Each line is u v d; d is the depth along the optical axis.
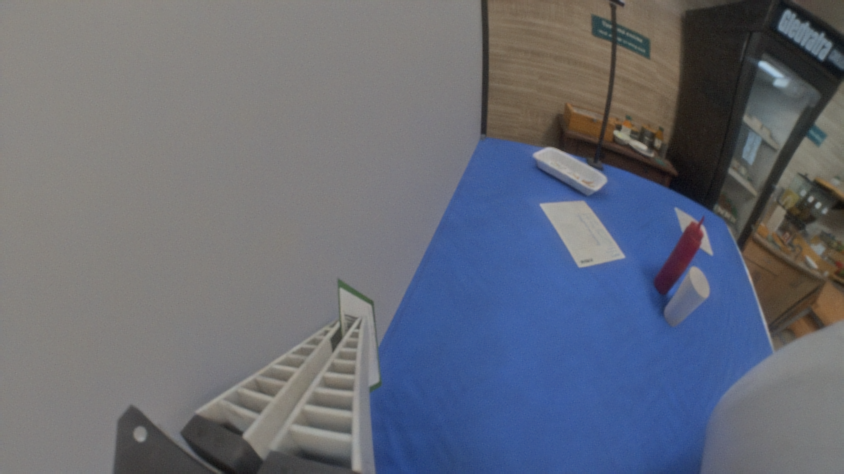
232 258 0.132
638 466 0.173
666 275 0.374
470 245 0.537
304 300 0.210
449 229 0.573
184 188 0.090
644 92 0.930
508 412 0.308
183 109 0.073
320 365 0.100
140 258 0.068
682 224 0.537
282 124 0.144
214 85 0.085
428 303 0.449
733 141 0.348
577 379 0.324
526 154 0.812
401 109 0.296
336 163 0.212
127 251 0.059
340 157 0.215
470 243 0.541
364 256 0.299
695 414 0.178
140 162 0.058
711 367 0.226
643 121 1.066
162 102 0.058
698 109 0.575
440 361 0.375
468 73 0.563
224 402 0.056
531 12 0.925
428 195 0.473
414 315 0.434
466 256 0.517
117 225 0.051
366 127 0.239
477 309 0.434
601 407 0.281
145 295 0.071
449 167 0.572
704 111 0.521
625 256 0.483
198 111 0.083
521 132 1.521
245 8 0.071
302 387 0.082
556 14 0.868
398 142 0.312
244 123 0.116
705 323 0.307
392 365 0.374
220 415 0.054
